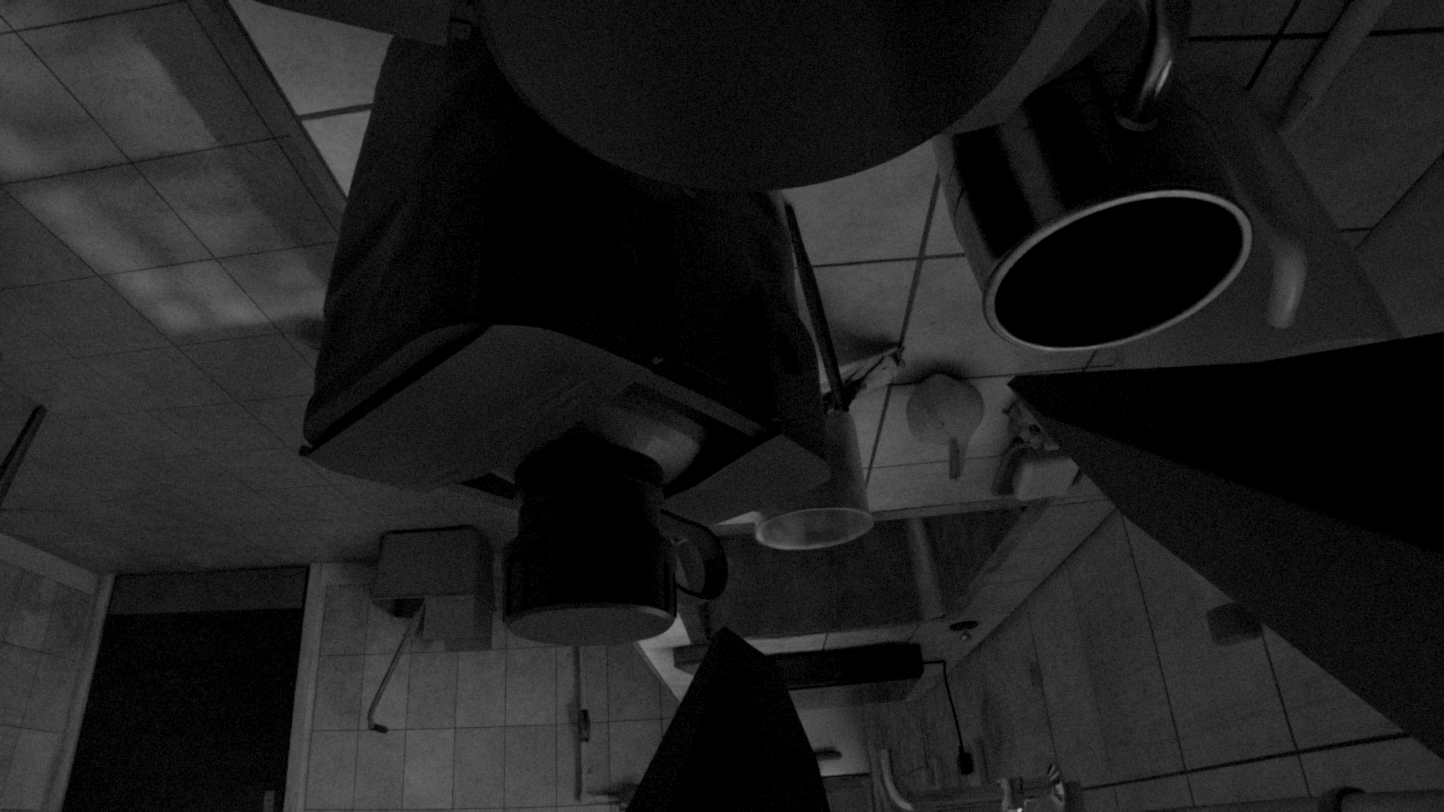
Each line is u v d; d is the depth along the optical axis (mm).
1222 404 55
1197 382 60
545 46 67
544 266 201
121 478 2623
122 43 1207
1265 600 64
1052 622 1134
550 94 72
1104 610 951
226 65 1270
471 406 222
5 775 2898
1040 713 1198
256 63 325
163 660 3307
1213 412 55
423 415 224
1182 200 285
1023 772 1290
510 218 205
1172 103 242
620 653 3217
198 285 1766
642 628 240
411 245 219
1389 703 57
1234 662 673
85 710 3220
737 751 86
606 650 3226
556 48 67
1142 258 301
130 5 1151
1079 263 315
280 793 3032
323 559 3428
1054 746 1142
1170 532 74
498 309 192
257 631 3348
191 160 1442
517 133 225
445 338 199
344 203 404
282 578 3453
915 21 67
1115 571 916
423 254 213
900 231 454
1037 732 1215
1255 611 70
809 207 433
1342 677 63
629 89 72
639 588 224
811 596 1313
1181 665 769
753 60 70
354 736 3116
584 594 217
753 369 261
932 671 1738
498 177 217
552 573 220
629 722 3090
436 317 197
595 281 210
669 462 257
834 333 543
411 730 3118
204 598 3429
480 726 3114
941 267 485
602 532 225
